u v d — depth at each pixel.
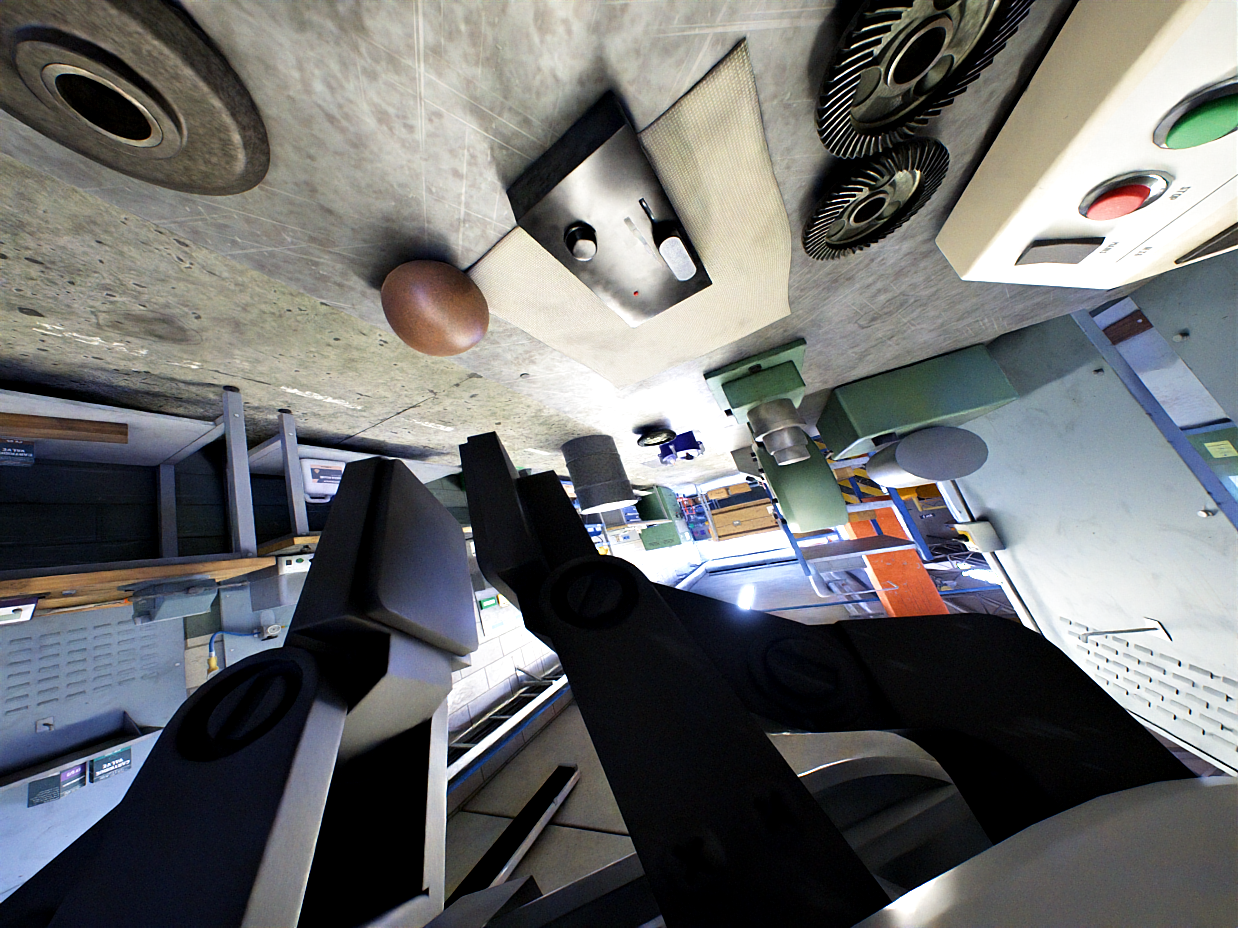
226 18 0.110
